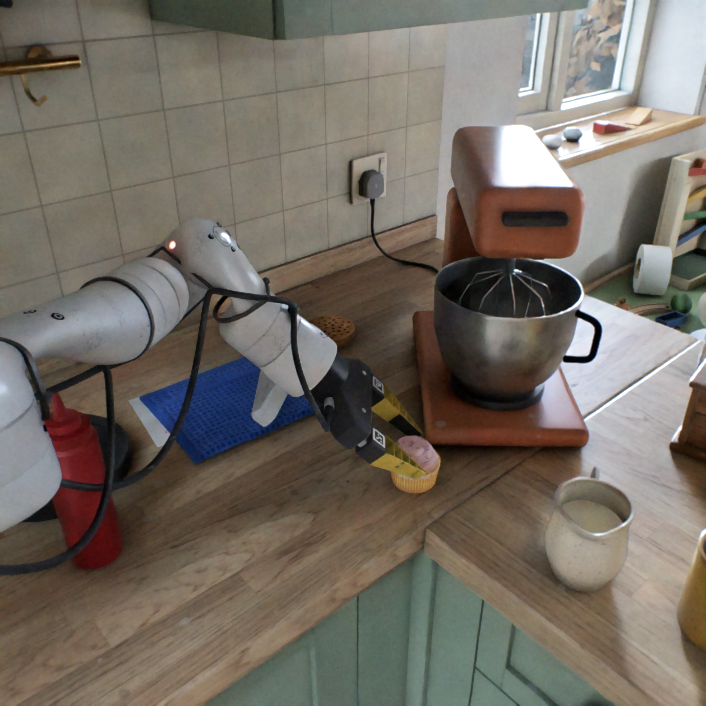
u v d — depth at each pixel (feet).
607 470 2.852
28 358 1.368
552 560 2.308
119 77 3.163
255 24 2.590
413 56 4.266
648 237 7.475
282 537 2.535
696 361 3.579
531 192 2.476
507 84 5.004
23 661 2.103
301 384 2.221
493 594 2.390
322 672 2.700
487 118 5.001
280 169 3.940
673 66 7.110
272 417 2.451
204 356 3.619
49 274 3.301
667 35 7.052
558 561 2.280
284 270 4.219
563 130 6.552
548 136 5.965
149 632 2.190
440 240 4.988
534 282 3.210
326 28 2.591
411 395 3.315
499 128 3.228
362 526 2.582
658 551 2.479
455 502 2.694
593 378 3.442
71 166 3.175
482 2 3.065
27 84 2.764
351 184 4.324
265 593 2.320
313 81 3.859
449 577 2.737
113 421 1.872
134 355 1.843
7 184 3.026
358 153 4.276
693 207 7.155
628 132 6.487
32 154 3.046
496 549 2.486
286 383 2.397
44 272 3.281
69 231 3.284
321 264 4.401
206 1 2.779
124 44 3.122
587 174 6.183
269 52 3.612
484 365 2.843
